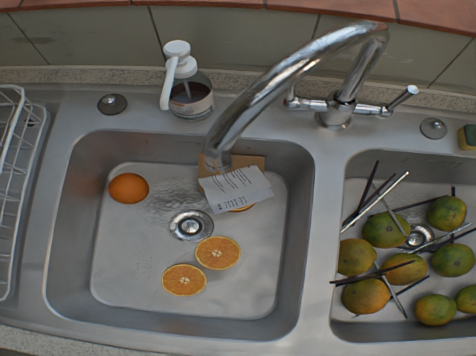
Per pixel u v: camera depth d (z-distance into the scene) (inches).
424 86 25.40
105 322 21.71
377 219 27.35
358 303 24.93
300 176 27.13
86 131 24.67
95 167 28.04
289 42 21.90
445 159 25.21
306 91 25.75
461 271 25.78
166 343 20.57
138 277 27.90
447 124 25.04
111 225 29.11
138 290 27.58
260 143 25.23
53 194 23.33
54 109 25.20
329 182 23.71
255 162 27.44
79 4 18.28
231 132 12.66
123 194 28.75
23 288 21.38
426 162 26.09
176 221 29.22
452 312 24.29
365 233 27.53
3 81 26.07
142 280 27.83
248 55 23.80
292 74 11.67
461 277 27.83
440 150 24.43
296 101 22.64
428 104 25.60
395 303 27.29
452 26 17.83
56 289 22.86
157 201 29.74
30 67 26.19
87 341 20.41
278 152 26.50
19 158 24.32
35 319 20.76
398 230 26.59
